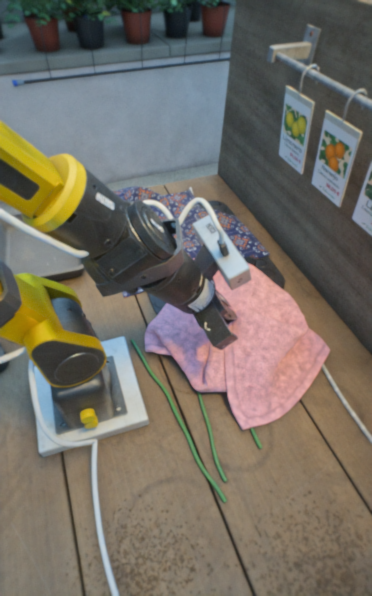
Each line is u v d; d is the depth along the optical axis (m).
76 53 1.726
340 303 0.544
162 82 1.946
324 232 0.535
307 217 0.564
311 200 0.544
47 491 0.392
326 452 0.421
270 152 0.611
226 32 1.996
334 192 0.429
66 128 1.949
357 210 0.402
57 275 0.586
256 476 0.403
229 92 0.685
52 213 0.229
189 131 2.216
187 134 2.226
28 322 0.289
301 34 0.473
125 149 2.158
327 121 0.395
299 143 0.459
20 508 0.380
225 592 0.336
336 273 0.534
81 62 1.734
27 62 1.660
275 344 0.447
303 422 0.445
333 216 0.508
